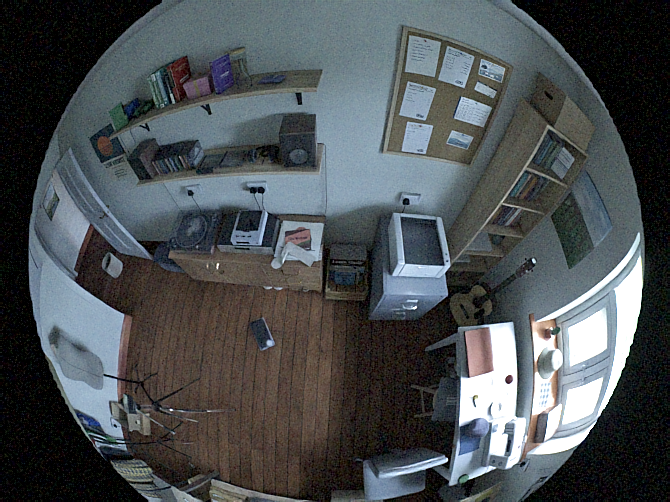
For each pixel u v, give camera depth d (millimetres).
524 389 1189
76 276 2203
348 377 1945
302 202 1793
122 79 615
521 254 1543
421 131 1162
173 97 781
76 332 1034
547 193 1147
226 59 697
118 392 1464
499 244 1787
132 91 753
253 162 1201
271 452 1563
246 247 1641
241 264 1743
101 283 2211
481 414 1119
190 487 806
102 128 883
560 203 1052
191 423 1602
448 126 1100
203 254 1716
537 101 692
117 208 1784
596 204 660
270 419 1728
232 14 543
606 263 603
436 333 2131
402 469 895
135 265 2379
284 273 1837
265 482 1378
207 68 809
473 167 1340
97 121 795
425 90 931
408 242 1550
